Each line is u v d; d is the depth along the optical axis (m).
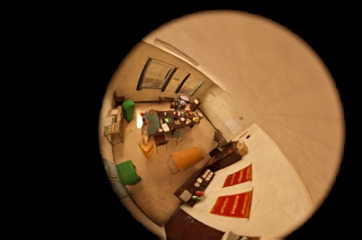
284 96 0.179
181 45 0.195
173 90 3.245
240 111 5.514
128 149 0.612
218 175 2.022
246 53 0.125
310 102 0.059
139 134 1.266
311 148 0.110
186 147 3.054
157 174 1.232
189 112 3.698
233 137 6.202
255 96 0.551
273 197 0.361
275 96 0.250
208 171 2.021
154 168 1.270
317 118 0.051
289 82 0.097
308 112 0.085
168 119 2.226
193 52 0.357
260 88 0.334
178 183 1.632
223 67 0.460
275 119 0.489
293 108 0.166
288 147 0.492
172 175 1.681
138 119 1.361
